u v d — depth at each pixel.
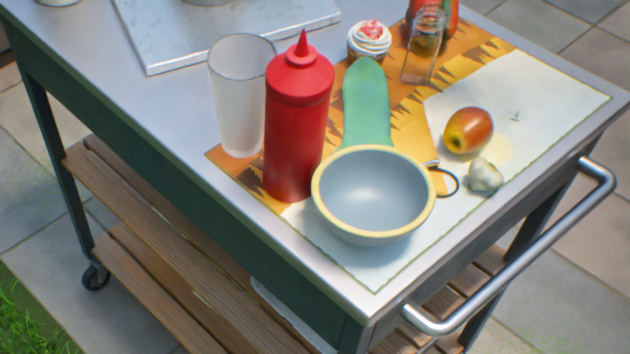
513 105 1.018
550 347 1.812
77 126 2.304
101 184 1.501
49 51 1.139
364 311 0.845
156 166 1.101
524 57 1.070
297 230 0.913
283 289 1.003
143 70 1.090
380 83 1.041
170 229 1.429
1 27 2.338
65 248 2.037
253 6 1.135
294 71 0.779
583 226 2.012
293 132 0.828
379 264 0.879
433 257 0.883
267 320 1.305
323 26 1.126
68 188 1.616
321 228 0.913
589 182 2.097
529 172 0.951
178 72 1.086
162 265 1.791
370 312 0.843
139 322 1.893
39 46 1.161
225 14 1.127
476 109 0.933
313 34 1.121
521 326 1.847
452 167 0.961
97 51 1.117
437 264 0.886
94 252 1.821
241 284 1.353
